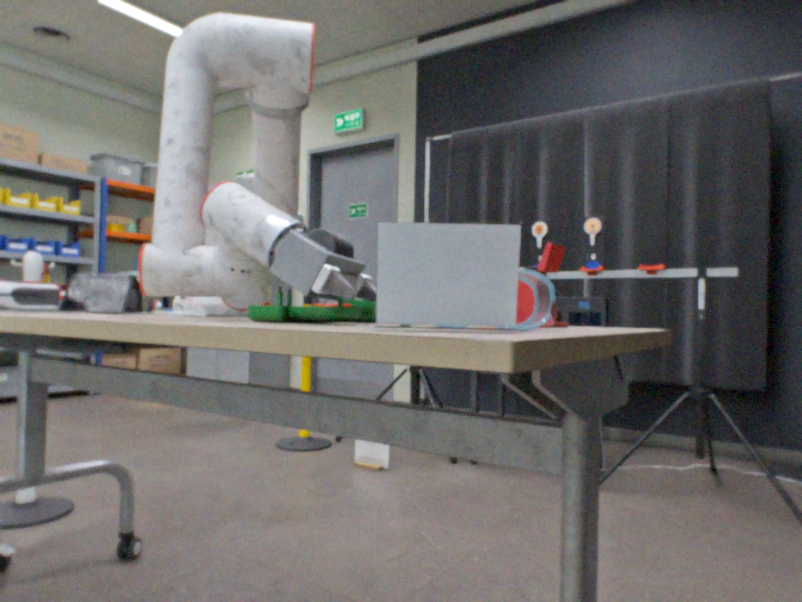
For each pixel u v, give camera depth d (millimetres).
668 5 3383
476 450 765
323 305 892
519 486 2513
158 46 4630
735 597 1553
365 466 2747
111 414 3974
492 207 3712
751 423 3100
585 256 2749
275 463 2802
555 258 887
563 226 3458
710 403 3211
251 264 861
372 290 805
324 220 5006
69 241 5051
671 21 3372
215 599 1482
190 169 904
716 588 1602
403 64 4436
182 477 2539
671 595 1556
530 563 1737
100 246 4834
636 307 3184
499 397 3109
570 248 3450
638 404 3423
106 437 3278
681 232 3115
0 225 4622
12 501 2110
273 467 2731
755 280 2901
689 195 3080
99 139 5261
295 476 2591
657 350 3135
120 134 5421
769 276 2938
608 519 2128
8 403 4324
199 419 3864
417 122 4351
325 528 1981
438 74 4257
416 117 4357
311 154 4966
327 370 4945
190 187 898
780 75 3064
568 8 3669
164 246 867
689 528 2055
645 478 2680
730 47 3199
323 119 4886
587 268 2740
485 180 3739
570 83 3700
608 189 3327
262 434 3443
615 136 3313
